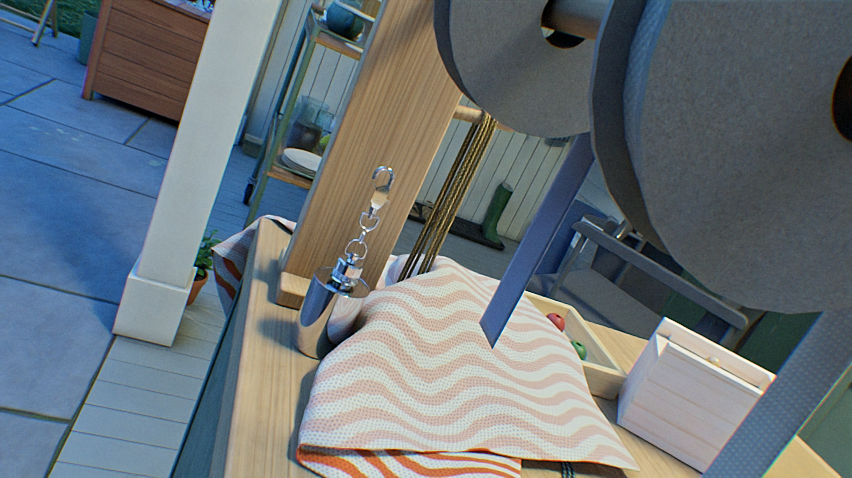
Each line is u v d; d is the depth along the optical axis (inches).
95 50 113.12
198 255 66.11
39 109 102.62
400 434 11.44
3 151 84.56
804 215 3.54
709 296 56.39
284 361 12.34
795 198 3.48
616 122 3.71
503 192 142.74
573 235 128.02
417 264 17.04
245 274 17.11
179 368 59.43
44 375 51.67
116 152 99.90
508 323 15.72
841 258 3.73
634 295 84.19
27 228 70.03
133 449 48.69
